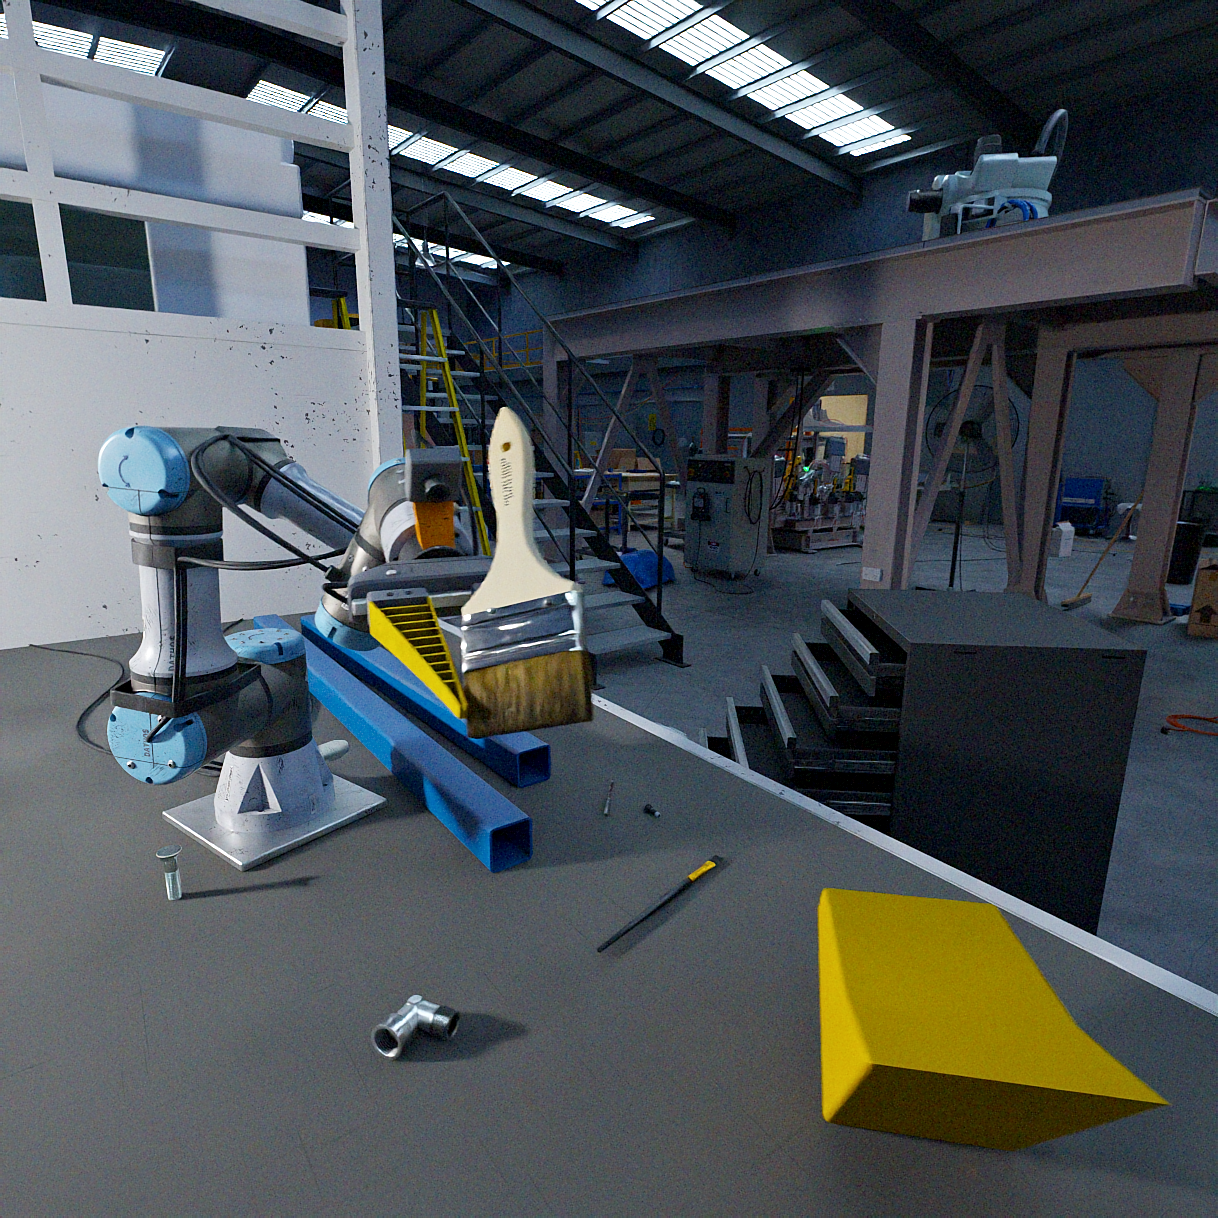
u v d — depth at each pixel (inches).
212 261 68.19
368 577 19.35
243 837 31.86
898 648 93.83
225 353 65.41
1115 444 456.72
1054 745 77.63
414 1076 20.59
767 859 31.44
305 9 64.08
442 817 33.61
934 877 30.30
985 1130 16.58
